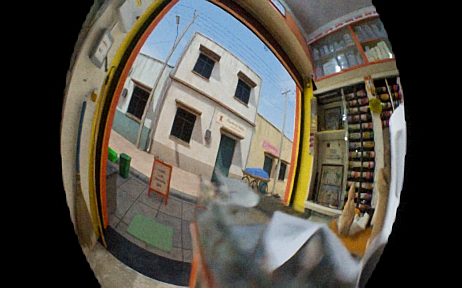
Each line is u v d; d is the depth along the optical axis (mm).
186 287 428
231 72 5912
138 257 364
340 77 752
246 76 5954
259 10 900
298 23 1158
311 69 1263
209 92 5246
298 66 1360
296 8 946
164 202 1532
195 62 4877
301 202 1121
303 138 1382
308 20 991
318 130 1207
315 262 53
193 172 4741
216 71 5455
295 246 86
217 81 5473
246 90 6456
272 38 1176
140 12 270
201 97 5039
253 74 6740
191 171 4697
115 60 288
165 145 4144
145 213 955
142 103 3626
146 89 3633
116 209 535
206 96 5107
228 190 314
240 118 6089
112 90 355
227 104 5722
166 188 1578
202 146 5009
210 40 5289
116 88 410
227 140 5786
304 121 1423
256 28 1027
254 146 6512
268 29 1099
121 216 543
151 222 897
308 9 821
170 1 543
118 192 770
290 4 945
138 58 3217
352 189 125
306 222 232
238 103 6061
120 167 1109
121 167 1123
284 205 412
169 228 1035
